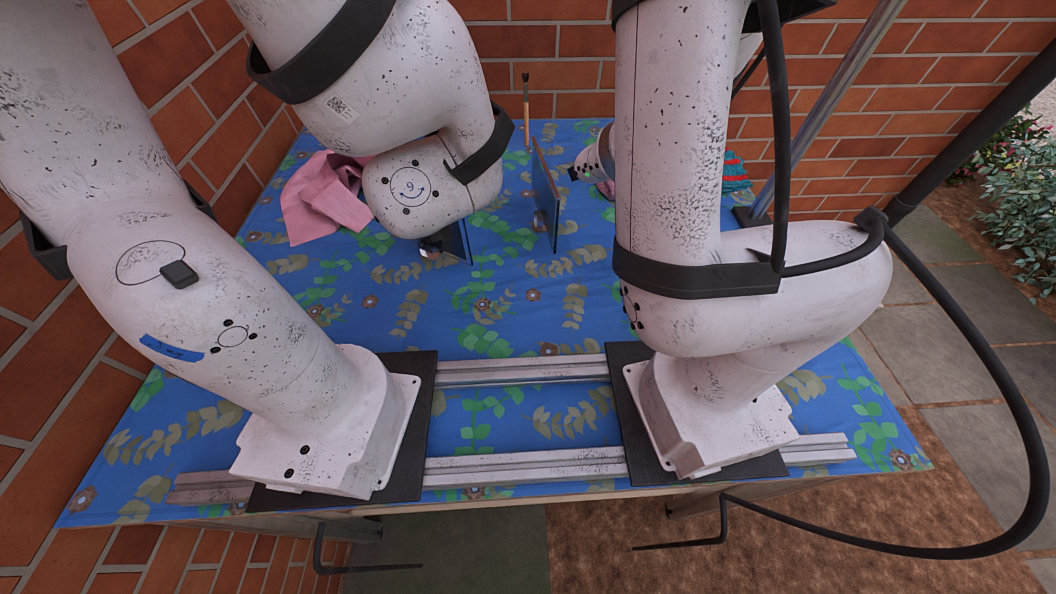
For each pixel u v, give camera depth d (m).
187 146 0.611
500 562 1.066
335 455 0.331
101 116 0.218
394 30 0.205
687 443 0.347
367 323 0.546
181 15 0.611
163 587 0.538
